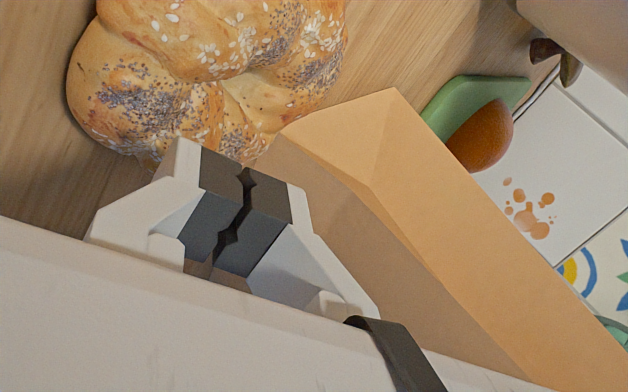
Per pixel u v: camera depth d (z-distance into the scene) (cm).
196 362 5.7
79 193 18.2
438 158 27.3
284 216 10.6
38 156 15.6
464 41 31.2
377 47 24.5
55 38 13.0
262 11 13.2
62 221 18.7
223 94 15.6
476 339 21.1
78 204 18.6
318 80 17.7
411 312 22.9
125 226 7.6
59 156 16.2
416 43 27.0
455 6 26.8
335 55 17.9
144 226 7.9
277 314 7.0
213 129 15.5
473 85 36.3
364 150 27.2
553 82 56.7
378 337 7.8
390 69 27.3
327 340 7.2
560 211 58.6
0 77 12.8
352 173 26.5
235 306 6.7
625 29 22.2
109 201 19.7
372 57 25.0
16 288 5.1
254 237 10.6
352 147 26.6
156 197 8.6
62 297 5.3
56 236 6.0
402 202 26.8
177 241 8.0
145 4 11.8
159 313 5.9
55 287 5.4
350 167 26.4
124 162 18.5
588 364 23.3
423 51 28.4
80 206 18.8
